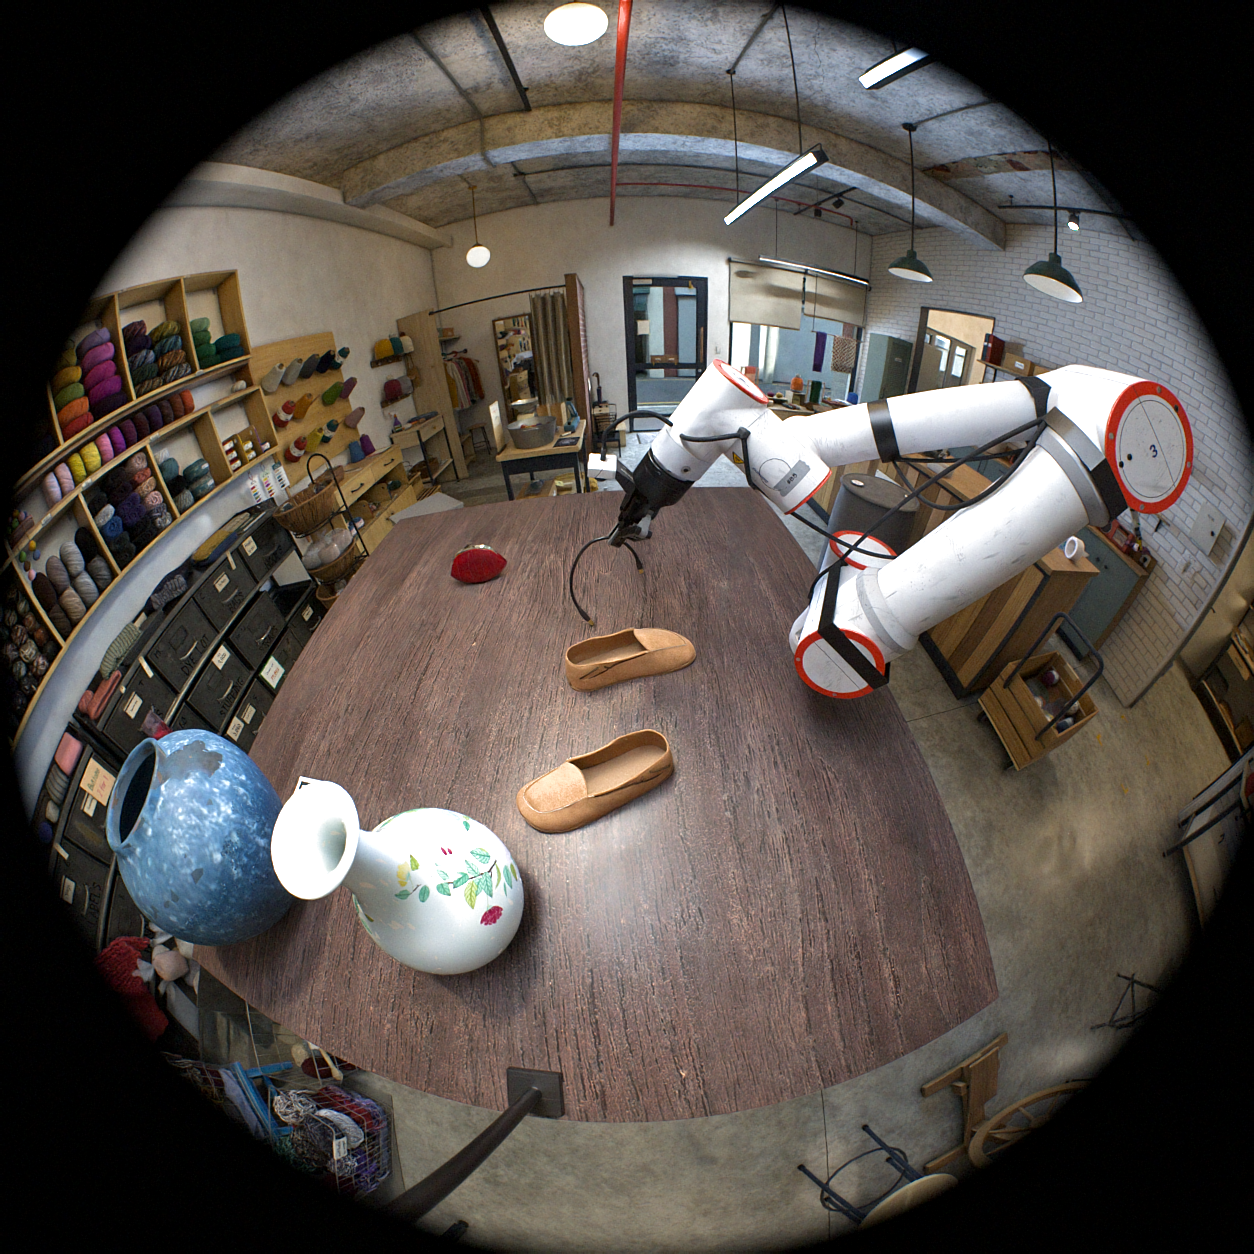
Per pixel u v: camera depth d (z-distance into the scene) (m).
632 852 0.408
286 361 1.339
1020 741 1.070
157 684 0.605
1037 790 1.063
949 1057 0.394
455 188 1.646
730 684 0.591
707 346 4.055
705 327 3.865
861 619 0.373
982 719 1.386
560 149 1.133
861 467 2.187
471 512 1.107
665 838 0.420
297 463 1.697
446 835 0.281
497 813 0.443
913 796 0.419
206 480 0.912
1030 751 1.003
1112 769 0.949
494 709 0.568
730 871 0.384
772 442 0.356
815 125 0.778
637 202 2.590
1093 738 1.138
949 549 0.284
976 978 0.205
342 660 0.650
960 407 0.277
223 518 1.163
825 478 0.360
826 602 0.428
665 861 0.399
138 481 0.511
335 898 0.321
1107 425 0.105
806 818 0.423
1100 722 1.191
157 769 0.156
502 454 2.125
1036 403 0.201
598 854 0.407
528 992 0.277
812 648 0.421
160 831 0.127
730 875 0.380
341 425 2.094
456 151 0.907
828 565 0.514
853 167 1.016
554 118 0.841
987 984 0.191
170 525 0.730
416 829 0.269
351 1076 0.354
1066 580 0.950
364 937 0.291
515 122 0.817
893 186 1.049
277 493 1.453
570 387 3.430
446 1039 0.216
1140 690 1.044
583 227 2.803
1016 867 0.853
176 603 0.734
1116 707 1.219
